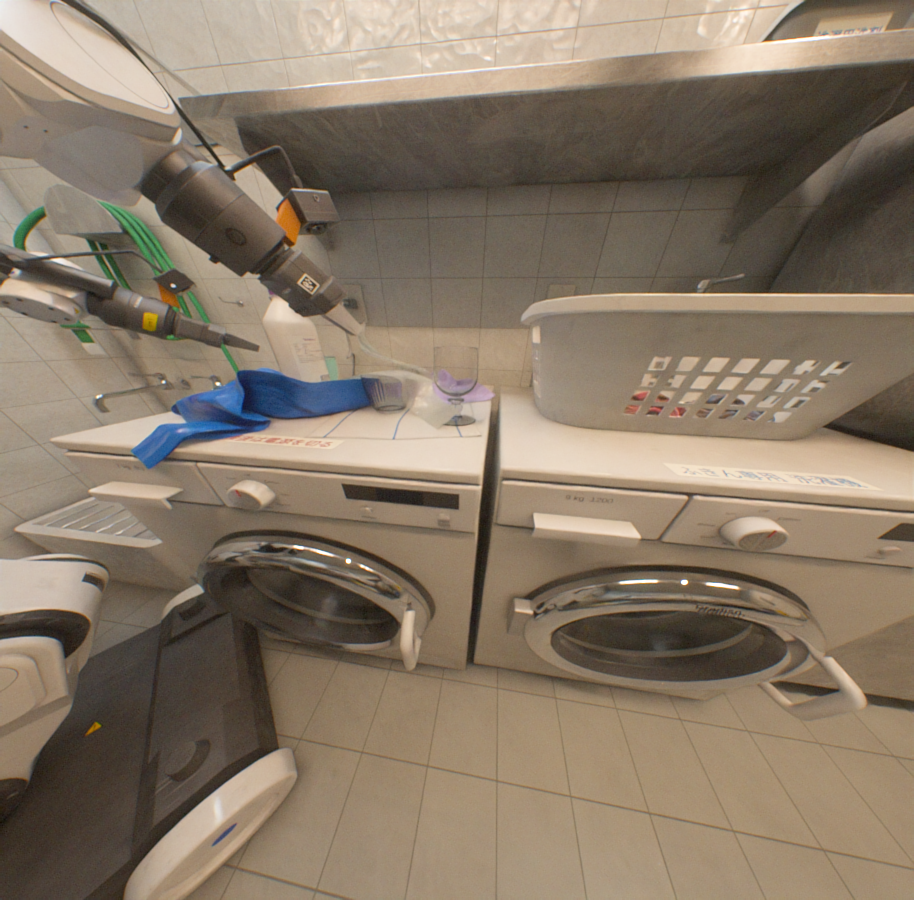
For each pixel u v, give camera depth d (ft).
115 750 1.427
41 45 0.464
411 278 2.246
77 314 1.302
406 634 1.192
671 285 2.041
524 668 2.095
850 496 0.798
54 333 2.563
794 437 1.205
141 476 1.111
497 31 1.484
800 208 1.721
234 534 1.369
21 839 1.173
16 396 2.392
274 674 2.117
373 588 1.184
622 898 1.294
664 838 1.454
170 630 1.910
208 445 1.030
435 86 1.164
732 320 0.889
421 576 1.317
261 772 1.365
